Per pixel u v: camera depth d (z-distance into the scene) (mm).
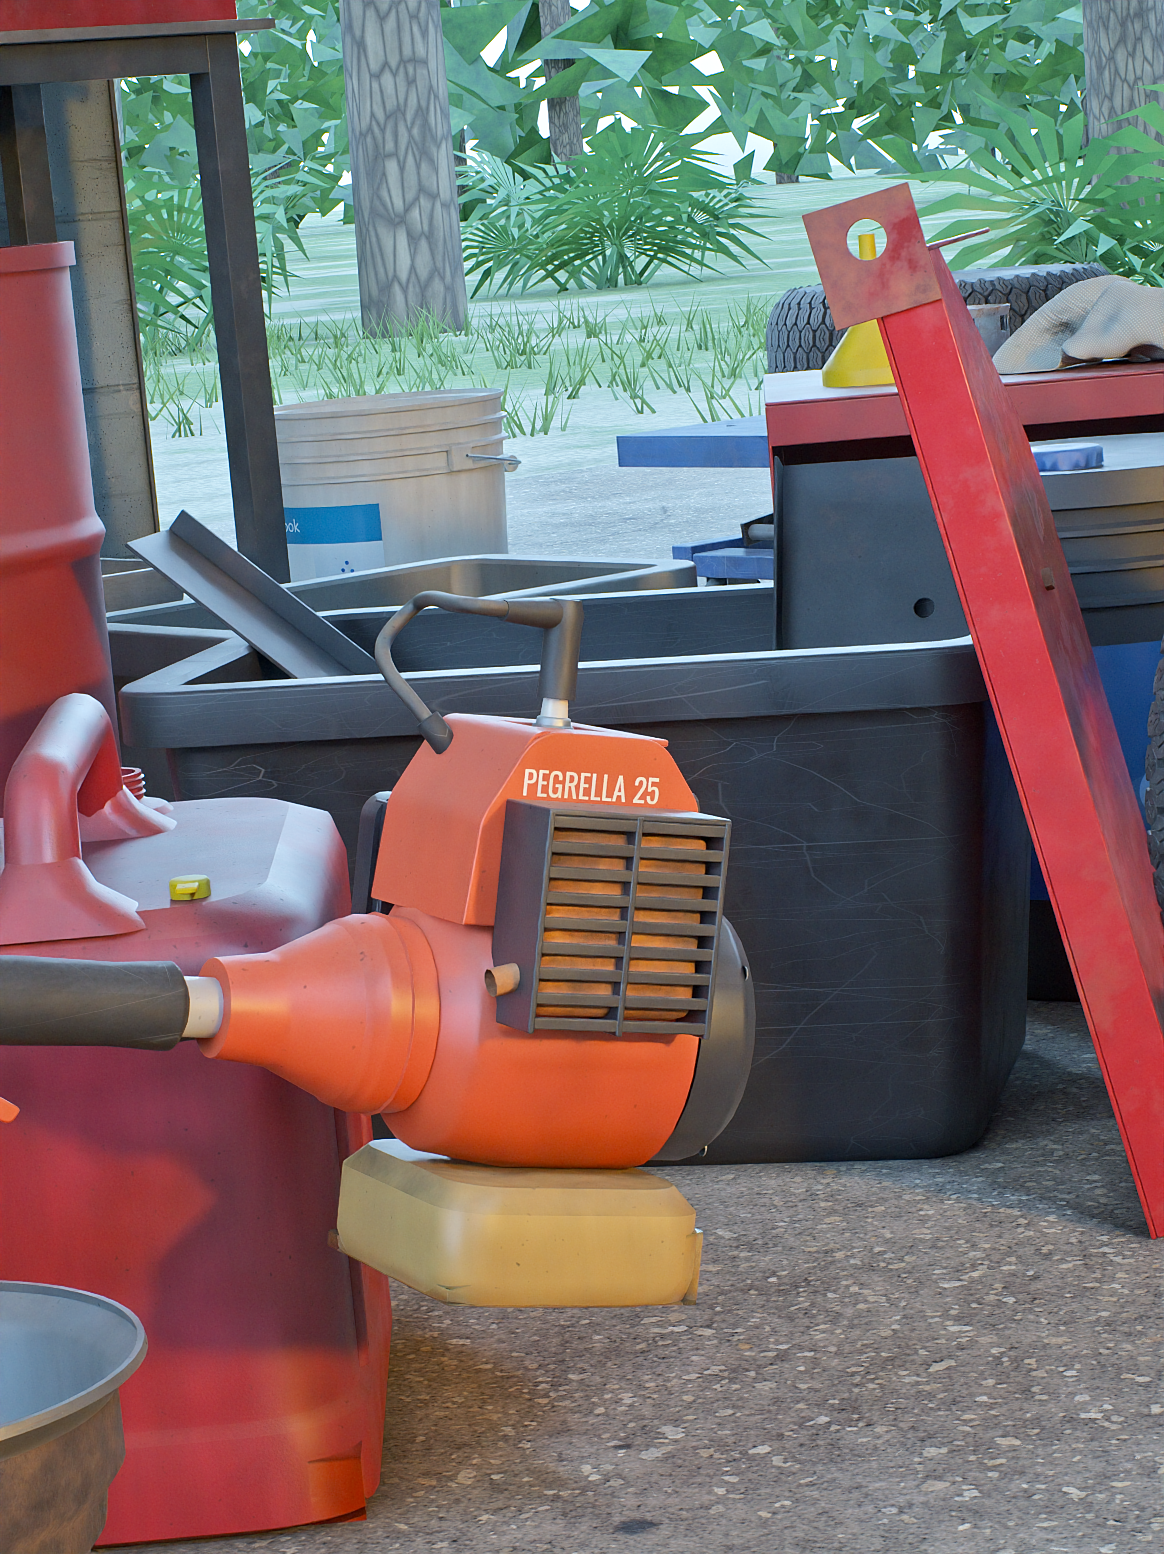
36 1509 1365
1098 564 2660
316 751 2356
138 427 4600
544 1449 1875
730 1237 2216
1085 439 2934
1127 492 2647
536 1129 1629
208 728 2343
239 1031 1593
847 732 2283
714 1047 1653
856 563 2617
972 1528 1717
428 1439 1906
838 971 2322
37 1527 1366
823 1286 2104
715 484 7424
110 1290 1766
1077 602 2544
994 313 3255
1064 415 3008
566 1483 1824
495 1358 2027
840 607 2611
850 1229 2211
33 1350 1504
